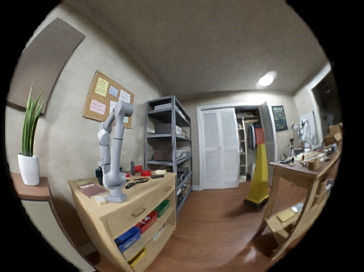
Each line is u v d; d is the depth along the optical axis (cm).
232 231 60.5
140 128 134.3
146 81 154.4
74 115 51.3
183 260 32.9
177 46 111.5
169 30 84.5
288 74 98.7
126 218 31.8
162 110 136.1
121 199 34.5
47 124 28.8
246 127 264.9
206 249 43.9
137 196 43.7
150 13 57.6
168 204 88.7
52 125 32.9
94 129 69.6
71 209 29.6
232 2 30.4
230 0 28.7
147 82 157.3
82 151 56.1
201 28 78.9
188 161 235.3
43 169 20.5
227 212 103.5
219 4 39.3
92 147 65.8
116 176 38.8
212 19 62.7
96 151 69.1
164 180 74.8
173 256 38.8
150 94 165.3
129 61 112.2
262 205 84.5
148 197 51.9
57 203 20.7
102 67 73.3
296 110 136.7
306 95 82.9
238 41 85.3
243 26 58.3
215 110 238.0
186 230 80.5
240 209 100.0
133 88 123.2
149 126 156.4
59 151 36.8
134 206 39.3
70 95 46.4
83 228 28.6
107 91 82.3
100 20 45.3
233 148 207.4
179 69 161.7
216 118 234.9
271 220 34.3
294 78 96.9
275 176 53.4
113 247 16.7
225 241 48.3
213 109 242.5
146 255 33.9
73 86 47.7
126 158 103.3
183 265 26.3
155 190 60.6
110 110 86.1
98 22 45.8
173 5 49.0
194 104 255.2
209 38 92.9
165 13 59.6
